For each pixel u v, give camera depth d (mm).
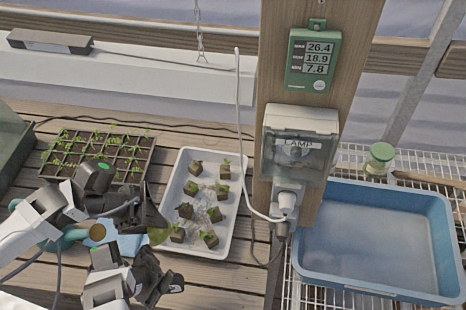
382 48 1185
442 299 965
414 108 1367
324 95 682
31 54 869
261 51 631
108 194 847
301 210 997
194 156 1362
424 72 1247
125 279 718
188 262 1146
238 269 1130
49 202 739
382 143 1260
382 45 1177
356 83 651
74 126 1480
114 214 850
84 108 1537
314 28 575
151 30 1269
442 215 1124
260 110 736
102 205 825
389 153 1235
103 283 705
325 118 686
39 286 1116
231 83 823
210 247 1160
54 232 751
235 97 815
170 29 1253
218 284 1105
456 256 1030
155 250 1177
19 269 734
